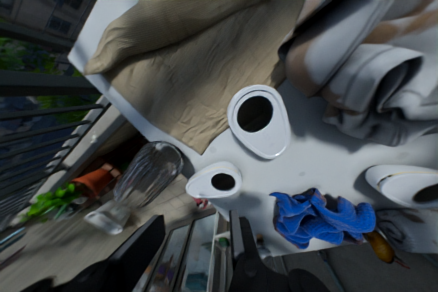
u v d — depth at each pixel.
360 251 0.623
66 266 1.321
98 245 1.583
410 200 0.152
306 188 0.199
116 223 1.576
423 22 0.064
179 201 1.594
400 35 0.070
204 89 0.143
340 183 0.187
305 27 0.077
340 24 0.061
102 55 0.129
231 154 0.183
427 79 0.071
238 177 0.162
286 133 0.127
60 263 1.300
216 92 0.143
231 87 0.139
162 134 0.179
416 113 0.081
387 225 0.189
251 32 0.115
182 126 0.168
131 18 0.102
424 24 0.065
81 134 0.478
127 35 0.113
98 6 0.118
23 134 0.303
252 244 0.060
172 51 0.128
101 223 1.672
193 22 0.110
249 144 0.133
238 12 0.109
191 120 0.163
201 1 0.103
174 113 0.160
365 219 0.141
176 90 0.147
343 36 0.059
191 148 0.183
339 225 0.154
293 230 0.191
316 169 0.180
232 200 0.231
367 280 0.550
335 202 0.206
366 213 0.146
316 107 0.140
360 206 0.156
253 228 0.267
